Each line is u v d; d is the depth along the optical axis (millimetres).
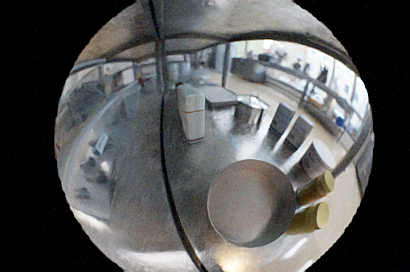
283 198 223
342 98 517
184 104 272
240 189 262
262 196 243
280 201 225
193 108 286
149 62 2728
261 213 204
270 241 107
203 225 183
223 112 592
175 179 271
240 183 277
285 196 217
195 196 241
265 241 118
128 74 2550
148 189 231
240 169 307
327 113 1018
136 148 336
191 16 205
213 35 570
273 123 476
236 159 345
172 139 393
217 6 119
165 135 408
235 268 79
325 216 61
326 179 132
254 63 2311
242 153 367
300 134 343
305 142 774
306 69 1146
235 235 162
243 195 248
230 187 266
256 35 389
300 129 338
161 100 708
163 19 171
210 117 537
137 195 207
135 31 172
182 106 290
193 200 232
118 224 110
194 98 268
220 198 241
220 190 258
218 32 482
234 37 570
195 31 455
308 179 272
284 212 184
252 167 299
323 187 131
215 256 115
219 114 569
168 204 214
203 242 147
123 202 173
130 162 284
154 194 224
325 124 1404
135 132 407
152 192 227
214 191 255
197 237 156
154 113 547
